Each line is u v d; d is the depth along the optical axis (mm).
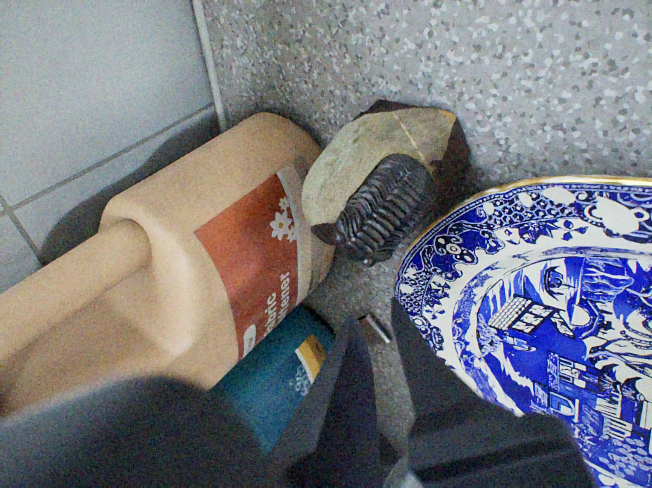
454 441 94
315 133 295
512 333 281
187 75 318
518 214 214
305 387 407
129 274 238
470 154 236
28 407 232
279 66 282
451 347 309
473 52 207
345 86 260
